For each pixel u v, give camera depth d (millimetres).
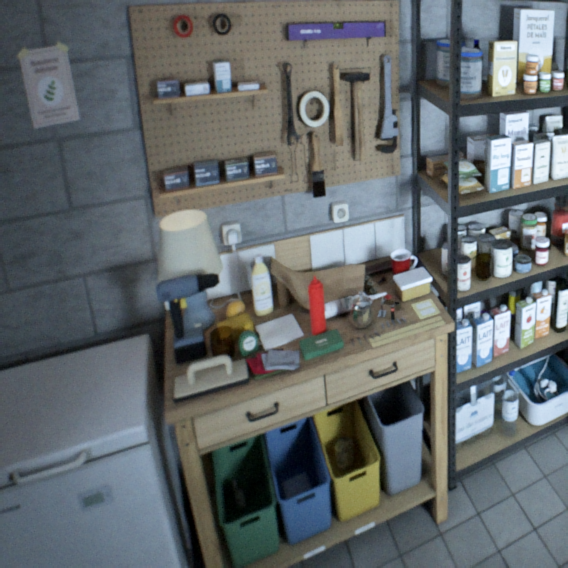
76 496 1444
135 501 1557
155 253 1909
